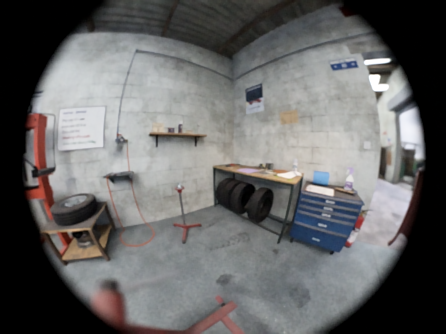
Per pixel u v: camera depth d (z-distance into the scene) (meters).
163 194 1.543
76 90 0.472
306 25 0.663
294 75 1.193
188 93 1.640
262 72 1.626
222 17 0.937
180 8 0.620
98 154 0.875
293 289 0.417
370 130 0.538
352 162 0.768
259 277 0.628
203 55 1.664
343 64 0.570
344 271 0.336
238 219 1.672
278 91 1.478
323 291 0.281
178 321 0.213
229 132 2.315
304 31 0.748
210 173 2.095
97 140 0.840
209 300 0.422
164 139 1.501
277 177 1.151
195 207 1.932
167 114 1.478
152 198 1.427
